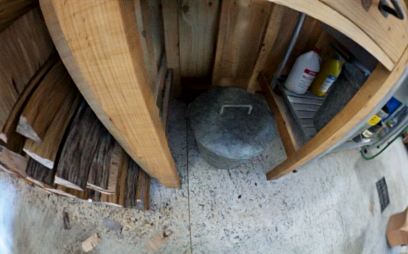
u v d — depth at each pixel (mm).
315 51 532
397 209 404
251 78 820
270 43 621
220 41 688
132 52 116
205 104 519
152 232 502
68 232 413
